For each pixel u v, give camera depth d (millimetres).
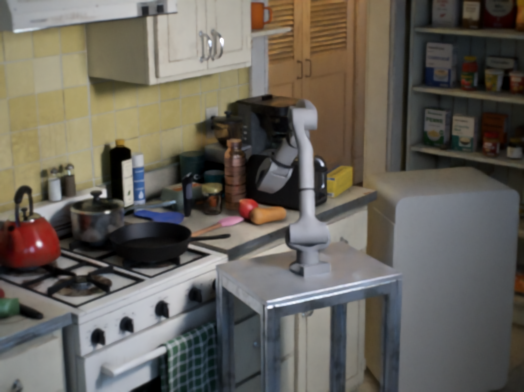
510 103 4768
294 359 3508
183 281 2883
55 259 2915
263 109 3674
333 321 3064
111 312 2674
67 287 2793
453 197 3757
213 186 3370
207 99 3764
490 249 3856
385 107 4804
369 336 4121
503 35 4415
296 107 2942
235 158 3384
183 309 2904
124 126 3449
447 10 4656
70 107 3244
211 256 3008
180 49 3149
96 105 3331
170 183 3655
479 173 4041
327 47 6671
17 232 2811
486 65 4807
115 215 3090
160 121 3587
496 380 4028
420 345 3900
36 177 3183
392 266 3783
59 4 2602
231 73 3847
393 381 2834
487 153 4637
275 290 2629
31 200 2970
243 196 3438
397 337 2794
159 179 3606
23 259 2851
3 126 3049
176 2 2931
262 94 3992
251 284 2673
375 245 3963
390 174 4039
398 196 3743
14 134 3086
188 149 3728
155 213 3364
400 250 3766
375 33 4749
